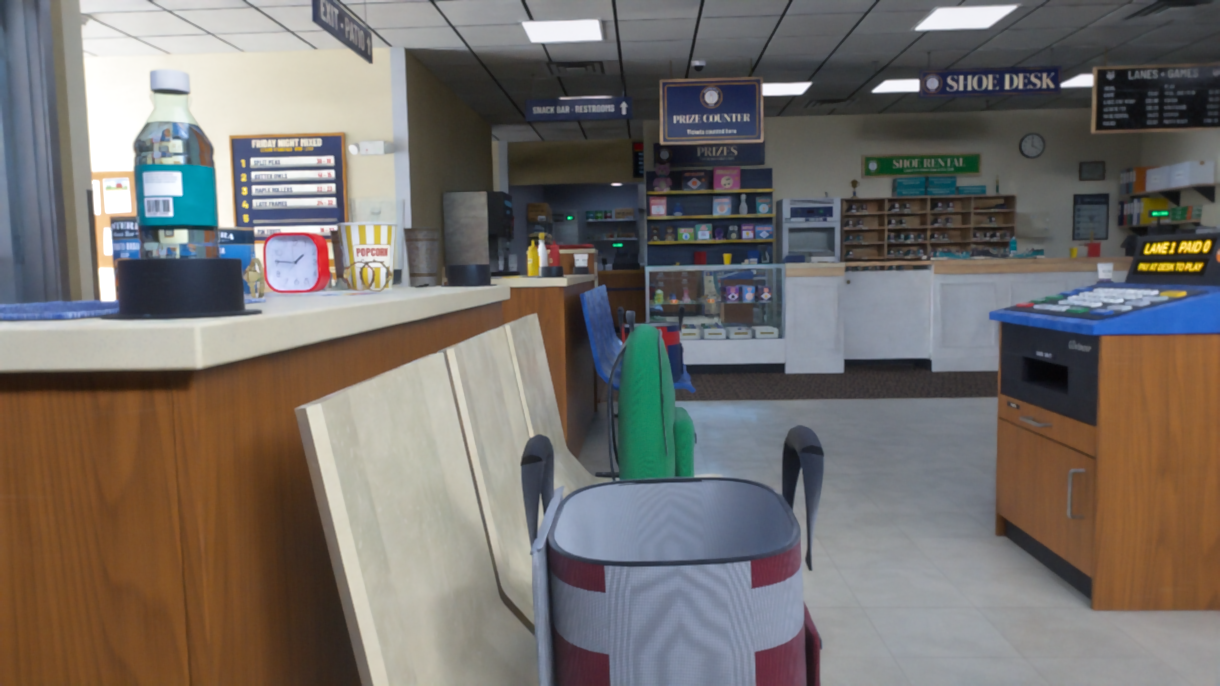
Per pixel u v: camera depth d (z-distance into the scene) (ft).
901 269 34.170
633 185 53.888
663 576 2.461
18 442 2.212
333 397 2.400
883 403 19.079
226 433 2.346
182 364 2.106
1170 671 6.459
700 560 2.461
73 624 2.248
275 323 2.535
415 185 23.927
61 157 11.162
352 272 5.738
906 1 19.851
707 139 25.116
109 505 2.215
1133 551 7.534
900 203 34.958
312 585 2.927
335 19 16.639
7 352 2.124
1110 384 7.418
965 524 10.172
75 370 2.124
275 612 2.635
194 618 2.231
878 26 21.894
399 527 2.765
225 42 22.261
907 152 34.796
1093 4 20.366
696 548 3.452
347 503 2.314
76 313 2.414
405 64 23.100
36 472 2.217
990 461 13.351
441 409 3.496
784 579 2.523
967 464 13.182
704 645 2.464
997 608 7.692
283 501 2.705
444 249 27.269
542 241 17.900
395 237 5.874
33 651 2.260
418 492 3.031
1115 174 34.493
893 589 8.188
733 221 35.293
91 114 23.562
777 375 24.292
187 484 2.201
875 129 34.776
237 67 23.264
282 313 2.598
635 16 20.632
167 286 2.334
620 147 40.156
